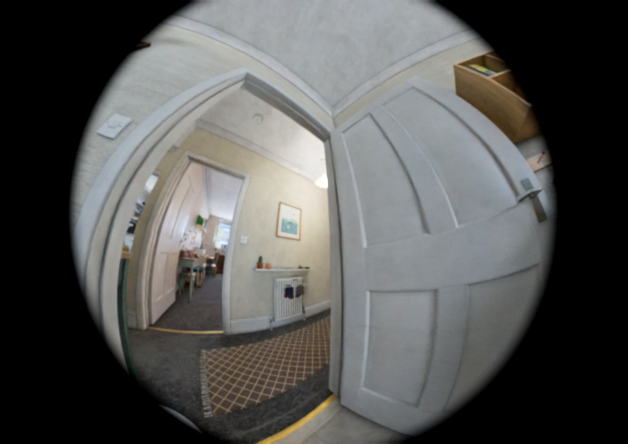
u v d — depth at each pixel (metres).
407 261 0.342
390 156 0.490
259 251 1.395
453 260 0.220
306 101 0.888
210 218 4.562
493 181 0.135
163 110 0.126
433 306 0.223
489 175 0.147
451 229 0.248
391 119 0.500
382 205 0.480
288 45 0.492
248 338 0.798
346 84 0.881
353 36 0.386
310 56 0.612
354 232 0.554
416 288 0.286
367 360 0.282
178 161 0.849
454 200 0.256
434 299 0.231
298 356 0.647
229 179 2.432
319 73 0.785
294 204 2.034
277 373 0.428
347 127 0.789
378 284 0.396
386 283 0.374
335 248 0.666
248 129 1.388
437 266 0.256
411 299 0.288
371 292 0.414
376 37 0.345
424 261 0.296
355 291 0.458
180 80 0.149
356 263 0.500
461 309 0.144
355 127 0.724
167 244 0.845
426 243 0.307
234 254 1.168
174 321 0.541
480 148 0.164
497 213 0.124
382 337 0.294
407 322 0.259
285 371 0.459
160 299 0.558
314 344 0.834
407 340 0.226
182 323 0.588
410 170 0.400
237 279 1.098
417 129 0.382
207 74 0.237
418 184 0.367
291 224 1.858
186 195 1.219
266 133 1.501
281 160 2.029
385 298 0.360
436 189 0.309
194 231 2.438
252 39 0.369
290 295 1.241
